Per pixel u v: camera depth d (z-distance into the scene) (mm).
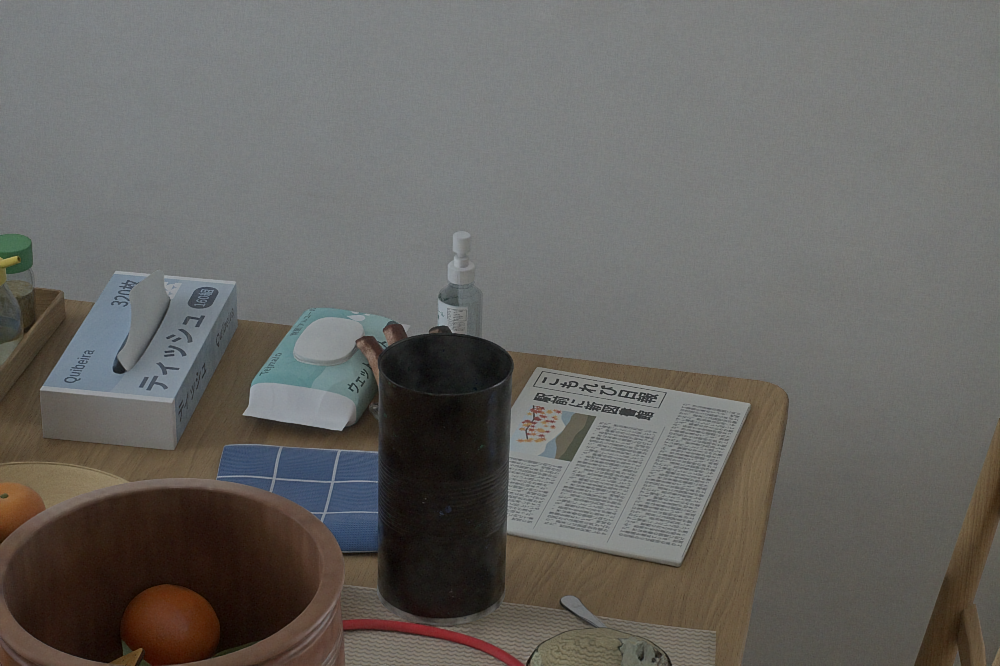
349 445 2089
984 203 2355
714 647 1835
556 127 2407
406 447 1790
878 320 2435
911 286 2411
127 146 2512
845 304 2434
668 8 2326
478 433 1784
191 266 2564
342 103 2441
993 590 2554
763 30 2317
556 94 2390
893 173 2359
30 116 2518
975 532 2049
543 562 1937
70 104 2503
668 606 1887
